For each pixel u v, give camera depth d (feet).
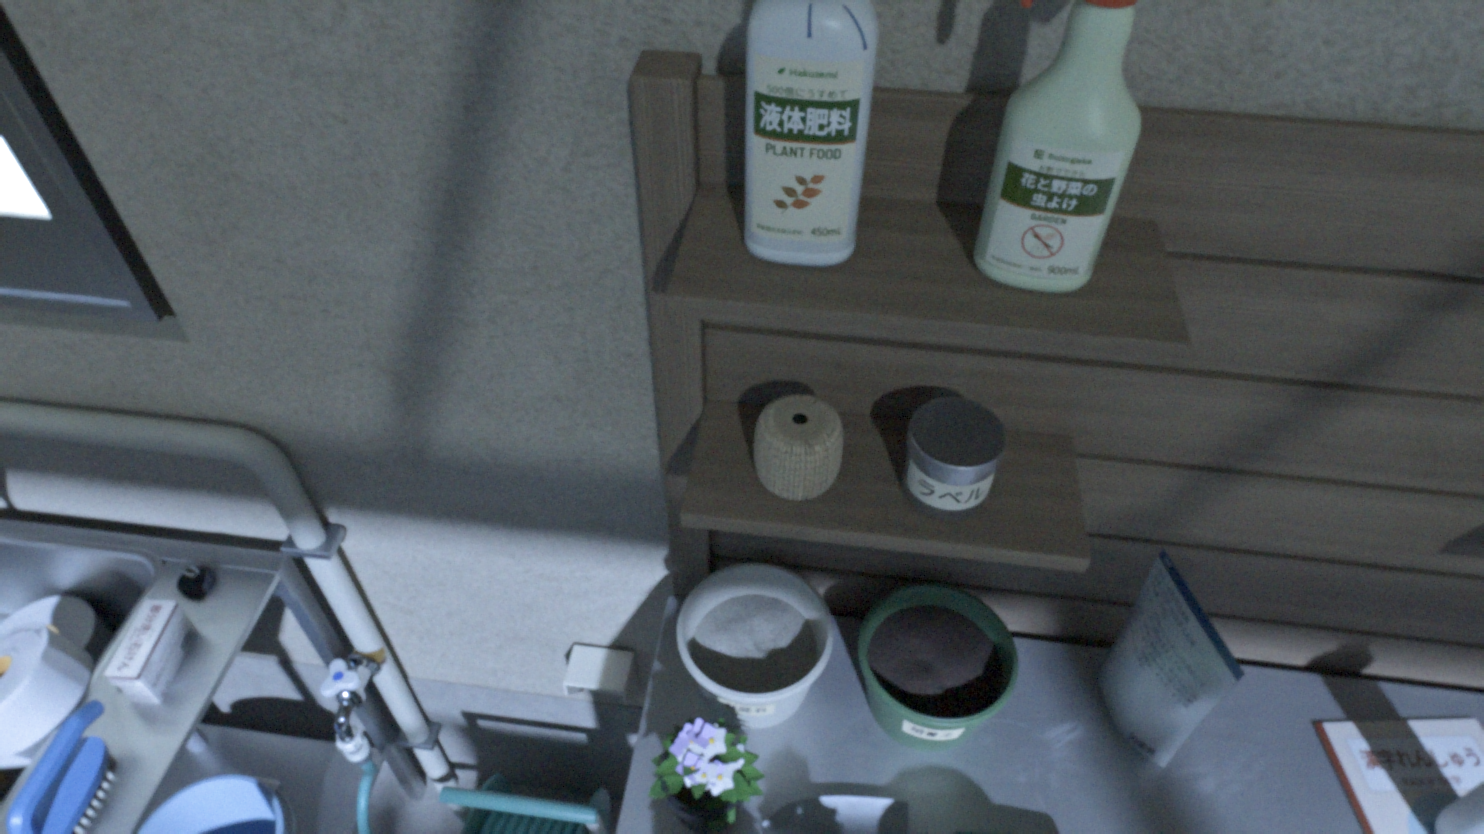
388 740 5.190
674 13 2.219
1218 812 3.162
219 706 5.569
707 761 2.855
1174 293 2.102
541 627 4.413
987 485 2.579
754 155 1.976
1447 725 3.366
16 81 2.606
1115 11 1.694
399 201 2.727
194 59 2.481
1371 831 3.110
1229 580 3.271
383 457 3.624
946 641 3.311
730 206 2.322
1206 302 2.454
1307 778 3.244
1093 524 3.154
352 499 3.859
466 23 2.307
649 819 3.132
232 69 2.487
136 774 3.356
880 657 3.257
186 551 4.014
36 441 3.863
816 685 3.468
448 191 2.678
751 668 3.280
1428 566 3.080
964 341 2.060
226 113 2.589
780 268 2.154
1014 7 2.106
